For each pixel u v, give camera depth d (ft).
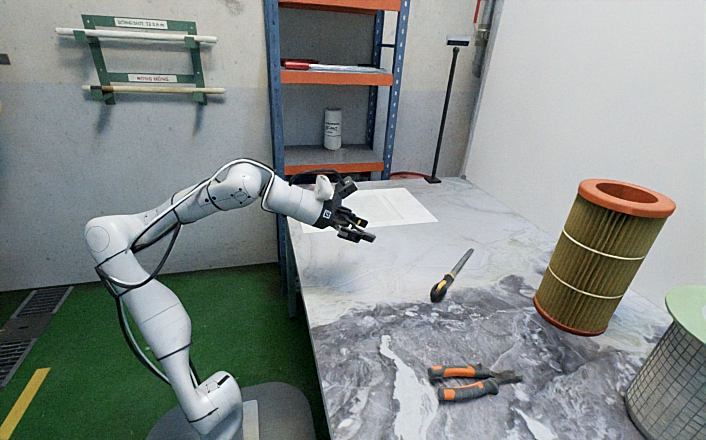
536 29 3.809
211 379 2.410
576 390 2.086
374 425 1.830
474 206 4.433
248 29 5.100
